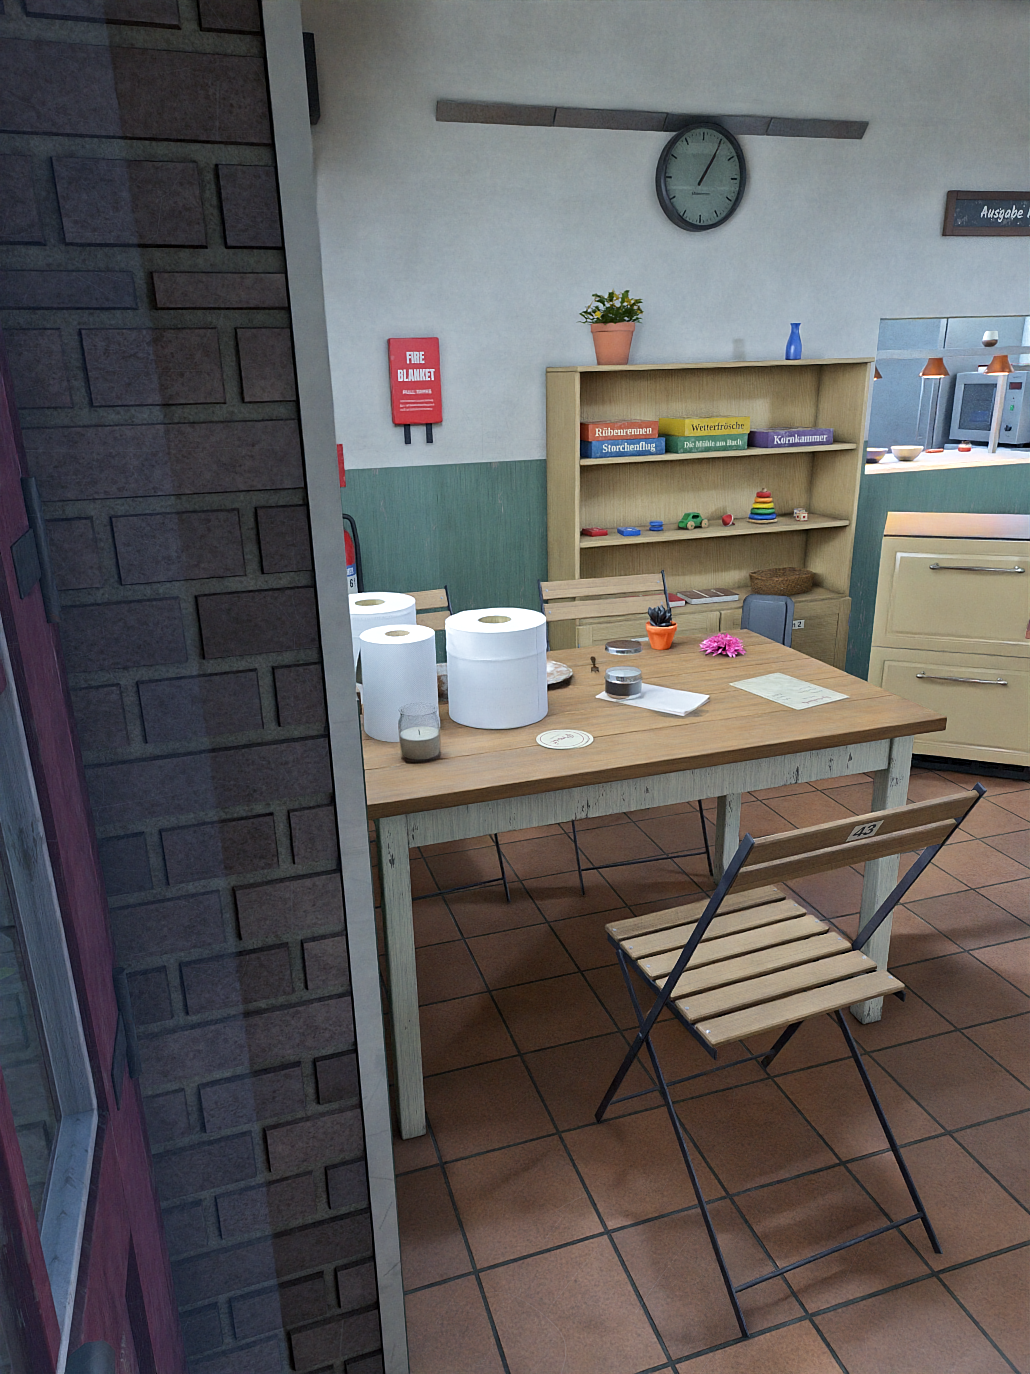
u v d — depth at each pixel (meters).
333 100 3.074
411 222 3.249
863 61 3.551
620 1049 2.113
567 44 3.232
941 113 3.701
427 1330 1.510
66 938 0.759
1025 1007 2.220
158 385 0.828
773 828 3.102
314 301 0.843
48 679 0.778
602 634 3.573
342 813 0.998
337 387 3.336
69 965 0.760
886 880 2.059
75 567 0.850
